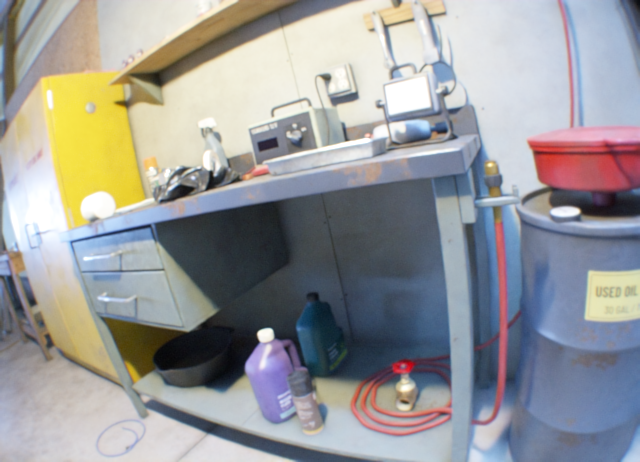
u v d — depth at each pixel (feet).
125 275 3.559
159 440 4.198
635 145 1.399
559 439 2.041
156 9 4.727
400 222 4.035
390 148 2.648
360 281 4.507
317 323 4.026
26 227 5.802
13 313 8.478
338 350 4.275
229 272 3.865
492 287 3.712
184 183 2.851
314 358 4.098
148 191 5.948
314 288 4.871
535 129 3.000
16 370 6.804
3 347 8.578
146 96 5.344
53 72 6.816
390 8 3.230
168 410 4.914
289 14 3.827
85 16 5.679
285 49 4.013
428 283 4.083
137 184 5.826
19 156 5.207
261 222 4.393
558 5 2.366
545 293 2.096
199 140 5.057
